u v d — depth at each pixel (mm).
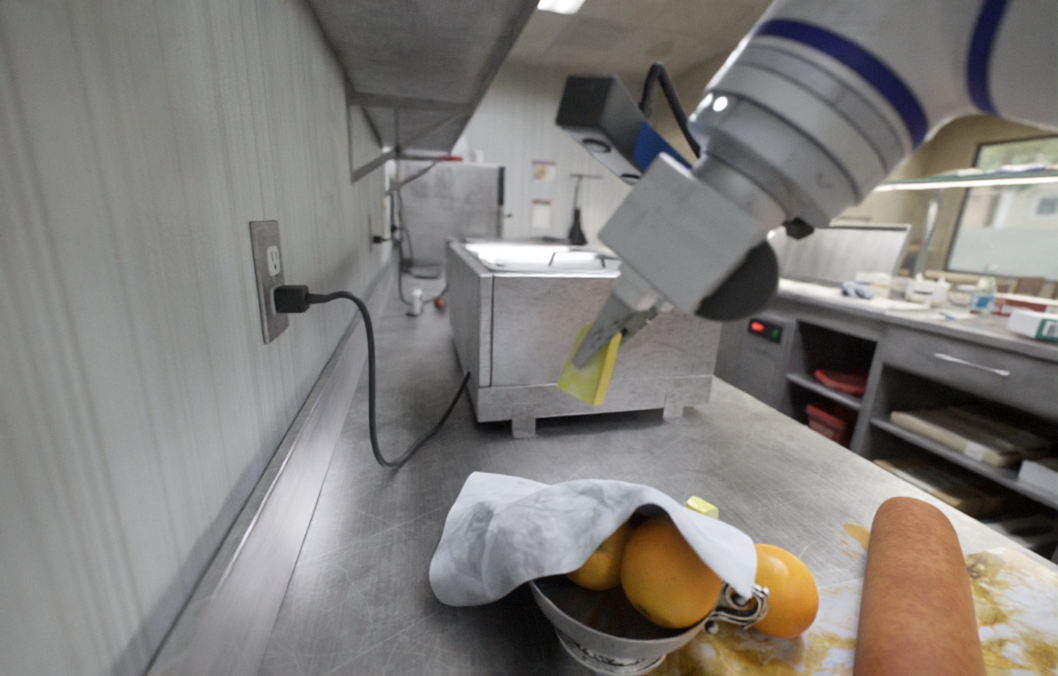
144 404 232
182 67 278
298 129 552
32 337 166
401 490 495
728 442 637
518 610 351
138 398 227
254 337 388
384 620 337
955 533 397
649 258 218
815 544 439
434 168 2456
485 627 335
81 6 194
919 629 287
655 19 3362
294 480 389
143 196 235
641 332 654
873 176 194
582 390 276
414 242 2533
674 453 600
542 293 598
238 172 362
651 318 297
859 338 2313
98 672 195
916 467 1822
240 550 273
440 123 1014
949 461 1884
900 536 379
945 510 502
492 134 4639
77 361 187
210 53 317
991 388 1422
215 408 311
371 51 795
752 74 195
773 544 436
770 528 459
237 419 348
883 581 336
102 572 199
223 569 257
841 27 174
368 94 963
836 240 2644
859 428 1873
